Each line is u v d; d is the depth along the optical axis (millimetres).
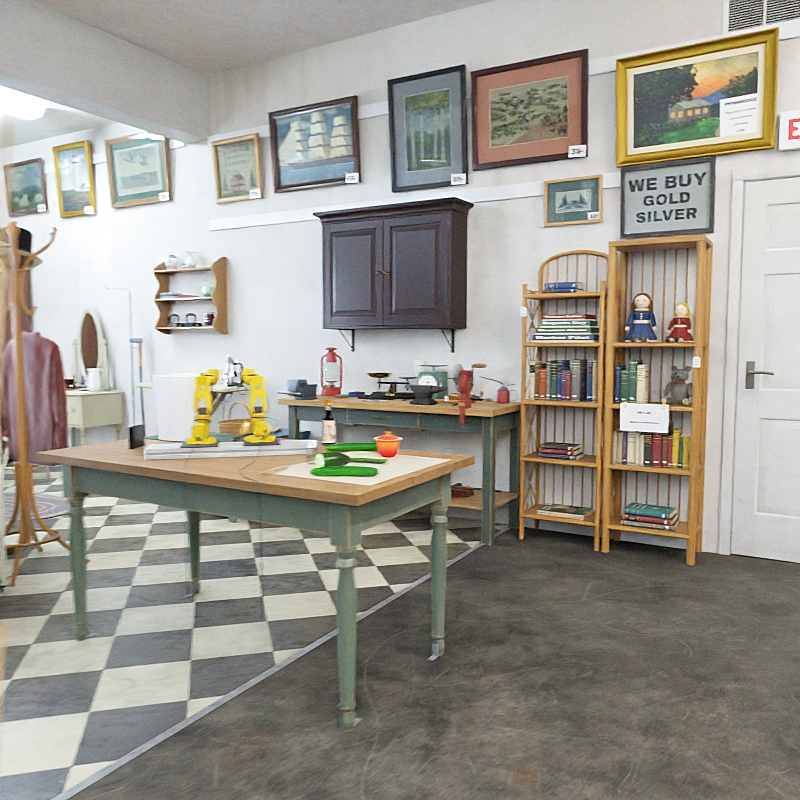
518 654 2716
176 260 5894
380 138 4921
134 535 4369
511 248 4495
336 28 4833
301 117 5178
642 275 4083
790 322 3748
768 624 3002
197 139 5726
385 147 4906
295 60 5239
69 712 2294
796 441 3772
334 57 5065
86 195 6495
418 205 4510
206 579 3567
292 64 5255
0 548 3312
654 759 2036
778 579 3565
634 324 4020
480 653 2725
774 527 3851
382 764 2013
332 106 5018
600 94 4152
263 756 2051
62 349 6877
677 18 3915
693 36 3881
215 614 3112
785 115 3648
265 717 2263
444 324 4504
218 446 2649
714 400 3956
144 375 6311
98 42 4841
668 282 4035
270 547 4116
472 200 4587
